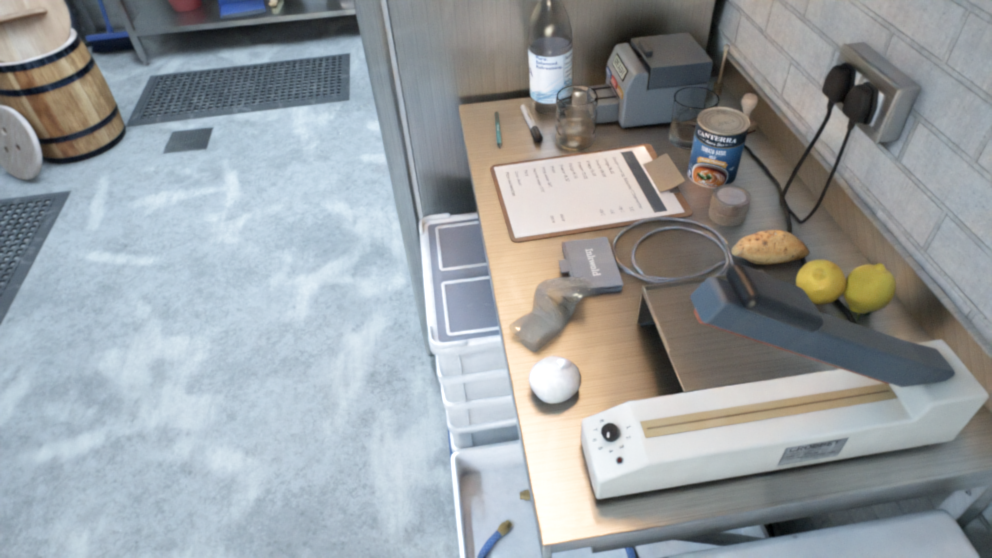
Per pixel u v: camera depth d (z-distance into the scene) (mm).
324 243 2468
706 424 719
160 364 2072
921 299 895
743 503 730
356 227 2530
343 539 1639
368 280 2313
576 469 768
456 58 1340
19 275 2396
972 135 792
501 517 1385
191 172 2848
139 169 2881
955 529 749
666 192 1139
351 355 2069
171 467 1804
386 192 2686
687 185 1158
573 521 723
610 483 706
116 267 2416
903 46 887
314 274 2346
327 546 1627
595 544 727
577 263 1001
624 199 1129
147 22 3563
